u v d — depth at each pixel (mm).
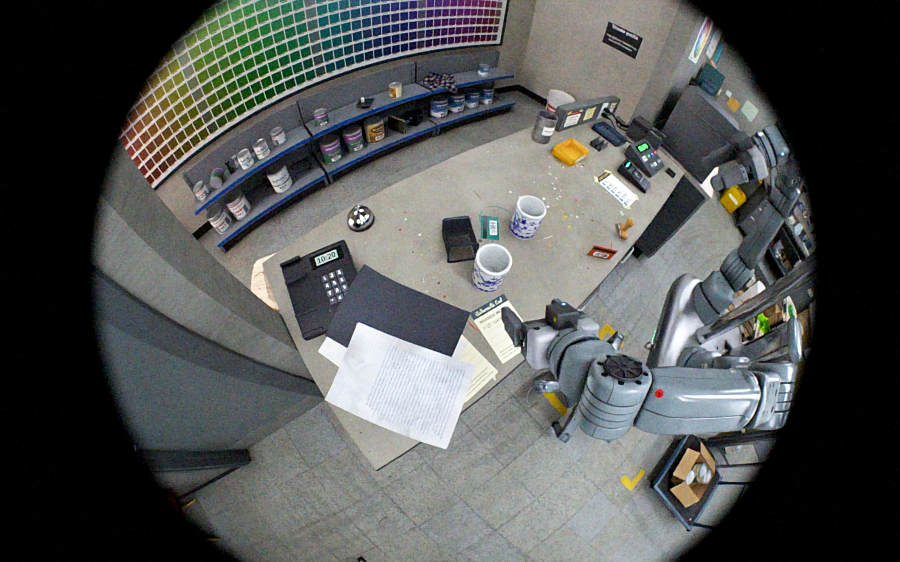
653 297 1791
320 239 753
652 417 190
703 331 560
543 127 964
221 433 751
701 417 159
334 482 1120
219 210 1512
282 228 1857
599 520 1031
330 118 1797
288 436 1208
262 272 1479
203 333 330
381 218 798
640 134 1127
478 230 799
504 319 410
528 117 2780
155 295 211
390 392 578
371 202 826
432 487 1169
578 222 848
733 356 359
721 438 981
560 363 287
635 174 973
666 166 1132
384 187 2085
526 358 342
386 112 2238
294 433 1224
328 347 609
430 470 1217
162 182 1111
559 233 818
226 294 369
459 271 733
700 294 618
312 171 1964
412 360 616
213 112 1142
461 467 1235
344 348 615
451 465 1238
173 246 235
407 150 2320
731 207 2508
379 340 632
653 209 934
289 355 596
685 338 586
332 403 546
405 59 1940
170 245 227
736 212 2653
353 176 2134
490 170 927
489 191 877
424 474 1203
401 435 535
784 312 858
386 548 939
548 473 1221
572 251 791
